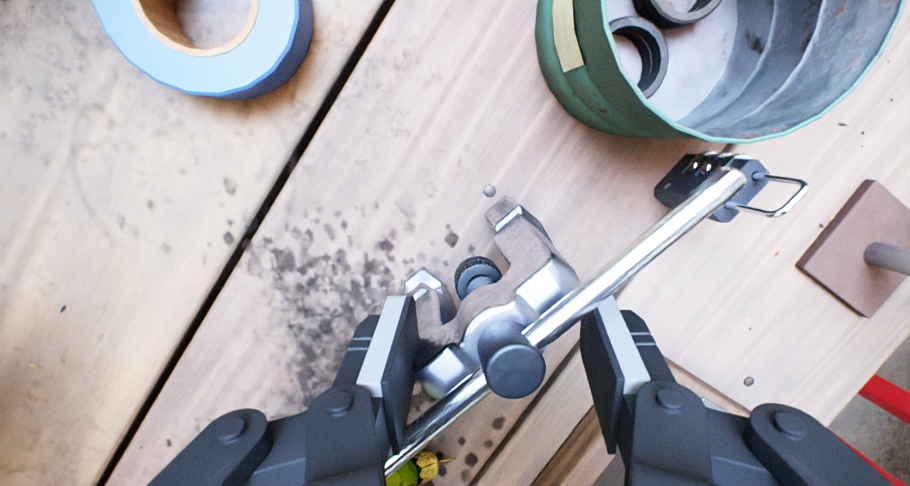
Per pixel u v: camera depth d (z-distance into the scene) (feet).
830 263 0.711
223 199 0.600
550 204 0.654
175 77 0.488
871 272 0.724
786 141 0.672
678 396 0.282
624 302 0.708
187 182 0.589
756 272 0.722
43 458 0.661
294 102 0.580
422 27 0.576
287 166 0.616
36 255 0.590
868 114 0.676
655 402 0.285
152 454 0.680
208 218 0.604
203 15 0.544
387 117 0.598
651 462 0.247
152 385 0.656
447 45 0.585
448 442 0.735
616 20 0.546
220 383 0.664
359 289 0.651
